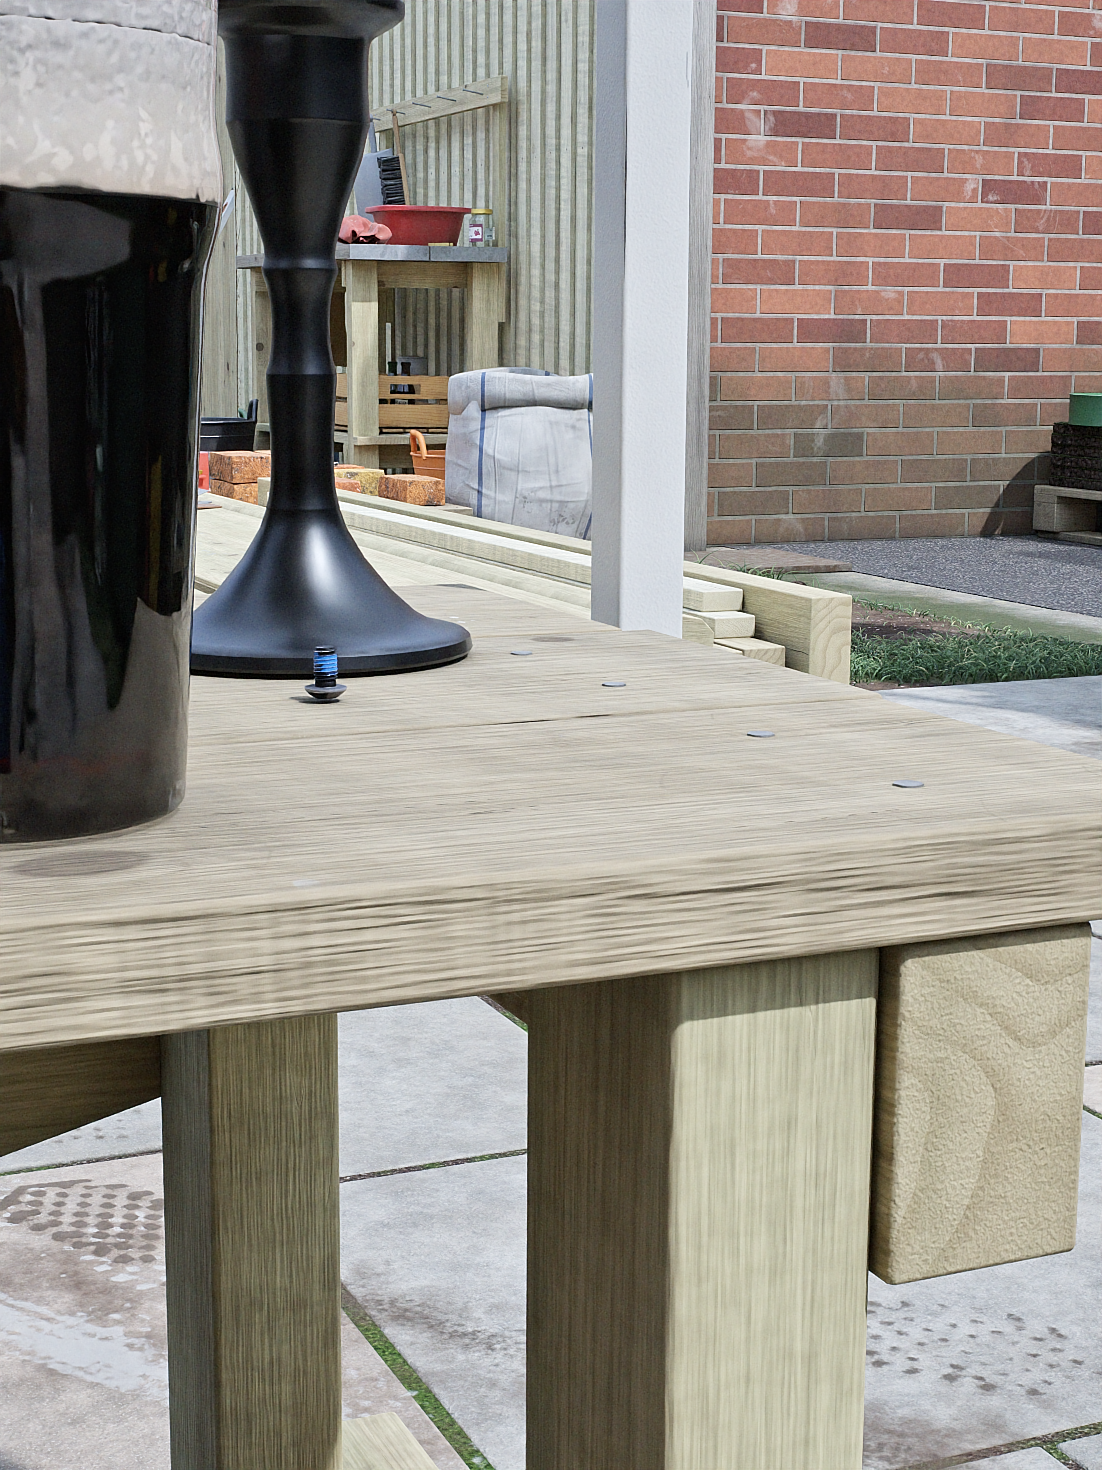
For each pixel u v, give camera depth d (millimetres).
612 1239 437
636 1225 426
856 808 430
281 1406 753
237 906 359
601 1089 437
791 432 5866
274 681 581
